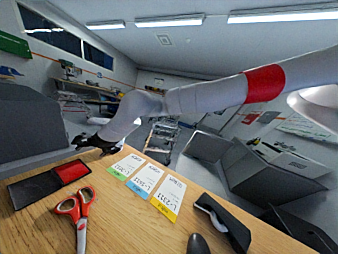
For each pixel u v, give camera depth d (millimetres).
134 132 1938
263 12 1021
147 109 158
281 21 1096
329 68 70
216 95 112
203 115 3795
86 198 246
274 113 1630
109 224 211
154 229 223
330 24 1001
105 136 207
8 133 265
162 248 198
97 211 227
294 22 1071
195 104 128
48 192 235
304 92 114
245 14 1081
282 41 1333
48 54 2174
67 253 164
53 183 257
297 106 125
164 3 1260
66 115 1854
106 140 216
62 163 322
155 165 435
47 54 2163
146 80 4466
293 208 797
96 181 294
